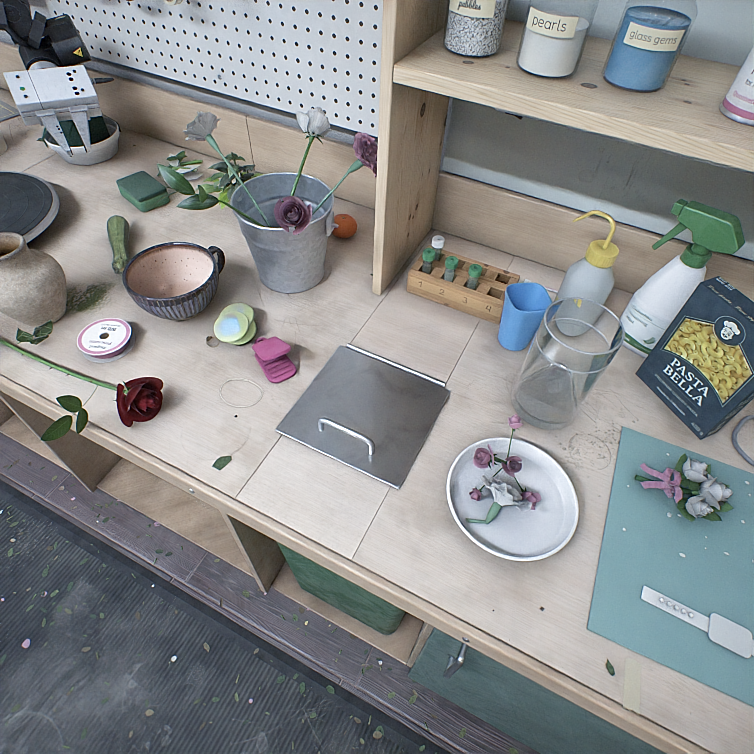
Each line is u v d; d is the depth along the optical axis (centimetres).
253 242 78.5
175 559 145.6
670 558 60.3
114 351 76.0
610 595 57.3
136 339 79.1
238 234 97.2
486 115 81.6
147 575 142.1
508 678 79.8
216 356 77.6
